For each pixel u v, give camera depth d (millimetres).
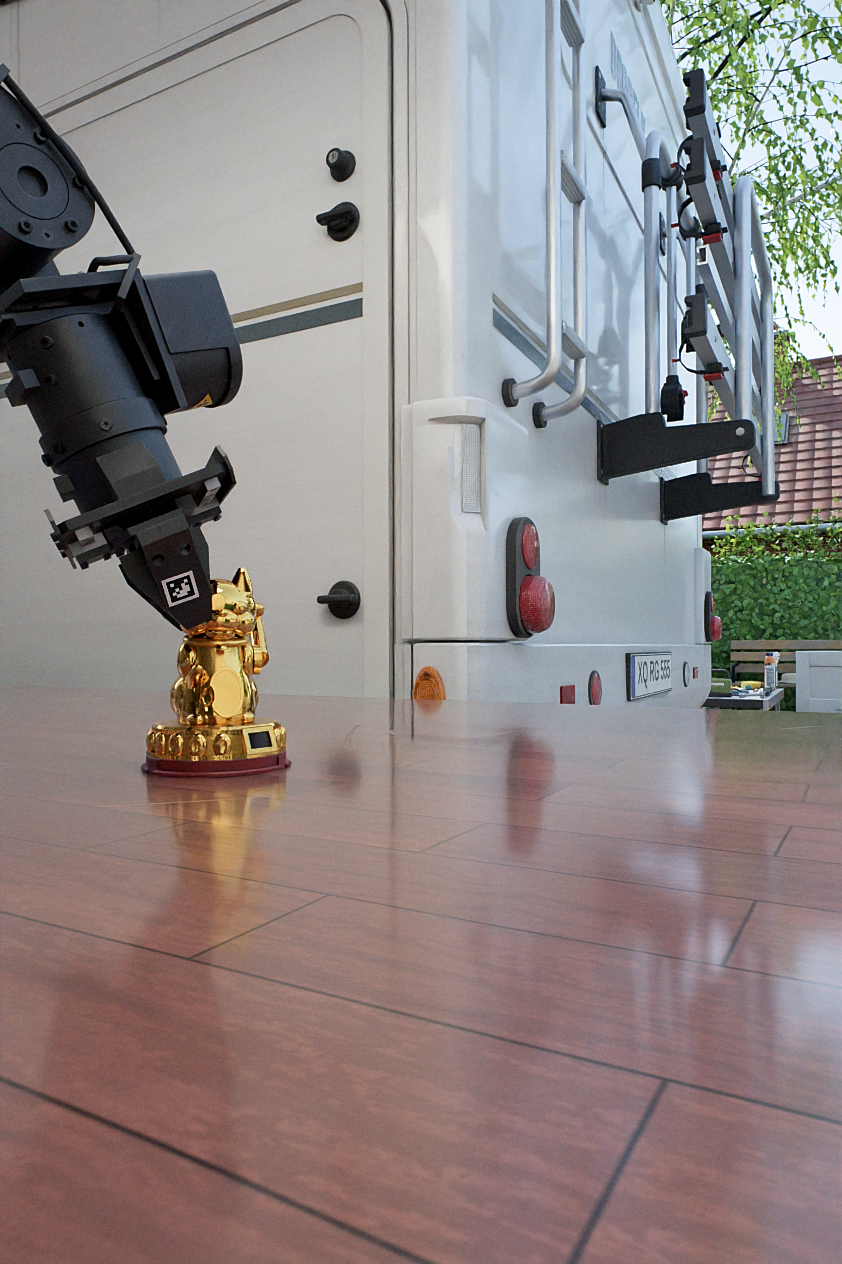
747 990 154
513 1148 106
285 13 1356
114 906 205
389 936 183
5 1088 121
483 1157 104
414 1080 122
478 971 163
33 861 249
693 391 3079
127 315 428
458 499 1199
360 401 1284
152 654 1492
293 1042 134
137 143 1520
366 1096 118
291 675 1344
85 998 151
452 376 1211
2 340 404
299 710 842
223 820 307
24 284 380
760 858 250
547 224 1332
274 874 234
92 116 1573
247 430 1391
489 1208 94
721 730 629
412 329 1239
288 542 1349
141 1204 95
